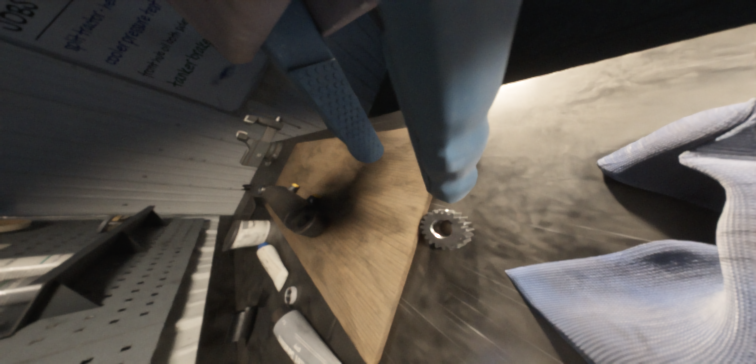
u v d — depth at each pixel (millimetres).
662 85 102
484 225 137
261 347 286
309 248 281
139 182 914
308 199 298
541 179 124
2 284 312
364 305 170
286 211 259
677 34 685
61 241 543
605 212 99
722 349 50
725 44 93
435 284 144
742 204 54
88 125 791
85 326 329
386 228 188
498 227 130
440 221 154
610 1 883
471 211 147
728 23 612
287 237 357
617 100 113
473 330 118
